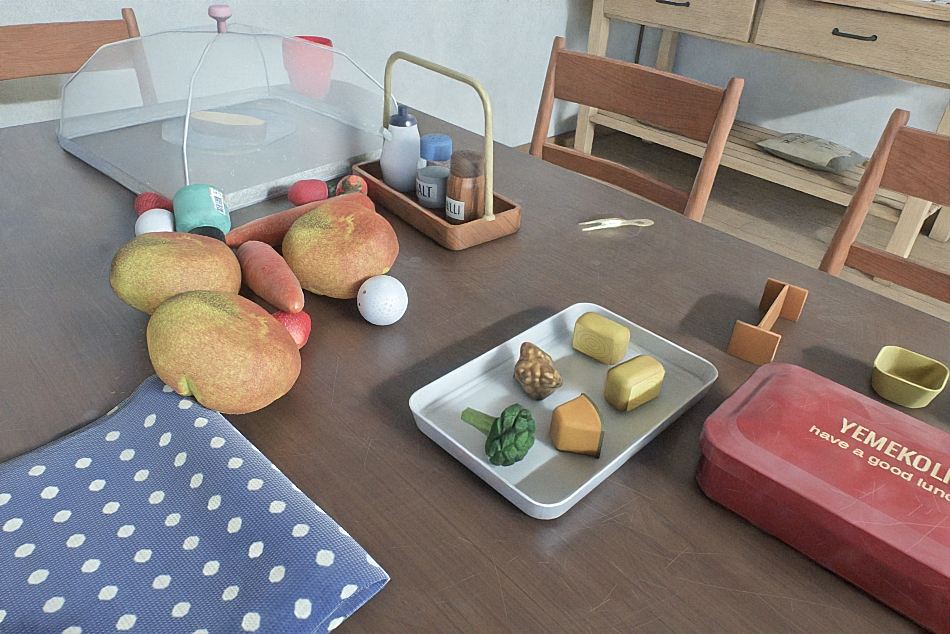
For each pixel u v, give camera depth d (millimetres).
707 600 376
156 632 340
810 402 439
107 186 801
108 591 357
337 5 2161
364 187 772
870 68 2073
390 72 772
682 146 2634
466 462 440
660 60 3144
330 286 586
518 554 396
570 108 3161
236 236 670
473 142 991
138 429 450
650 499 436
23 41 1295
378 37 2312
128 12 1368
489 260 693
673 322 612
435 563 388
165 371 432
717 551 404
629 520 421
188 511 399
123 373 516
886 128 1014
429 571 383
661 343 549
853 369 564
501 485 418
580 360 552
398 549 395
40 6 1646
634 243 741
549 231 756
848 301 657
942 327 626
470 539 403
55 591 356
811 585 387
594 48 2768
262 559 368
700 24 2403
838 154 2433
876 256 1063
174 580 364
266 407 492
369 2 2232
